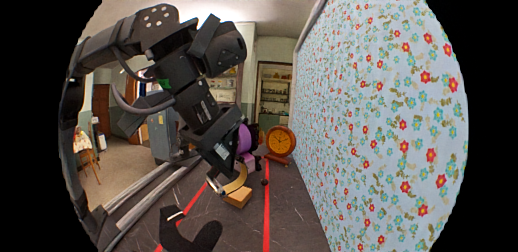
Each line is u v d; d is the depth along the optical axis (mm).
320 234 254
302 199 426
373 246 82
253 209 369
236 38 128
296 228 289
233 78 1839
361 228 136
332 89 347
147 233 152
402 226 52
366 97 193
